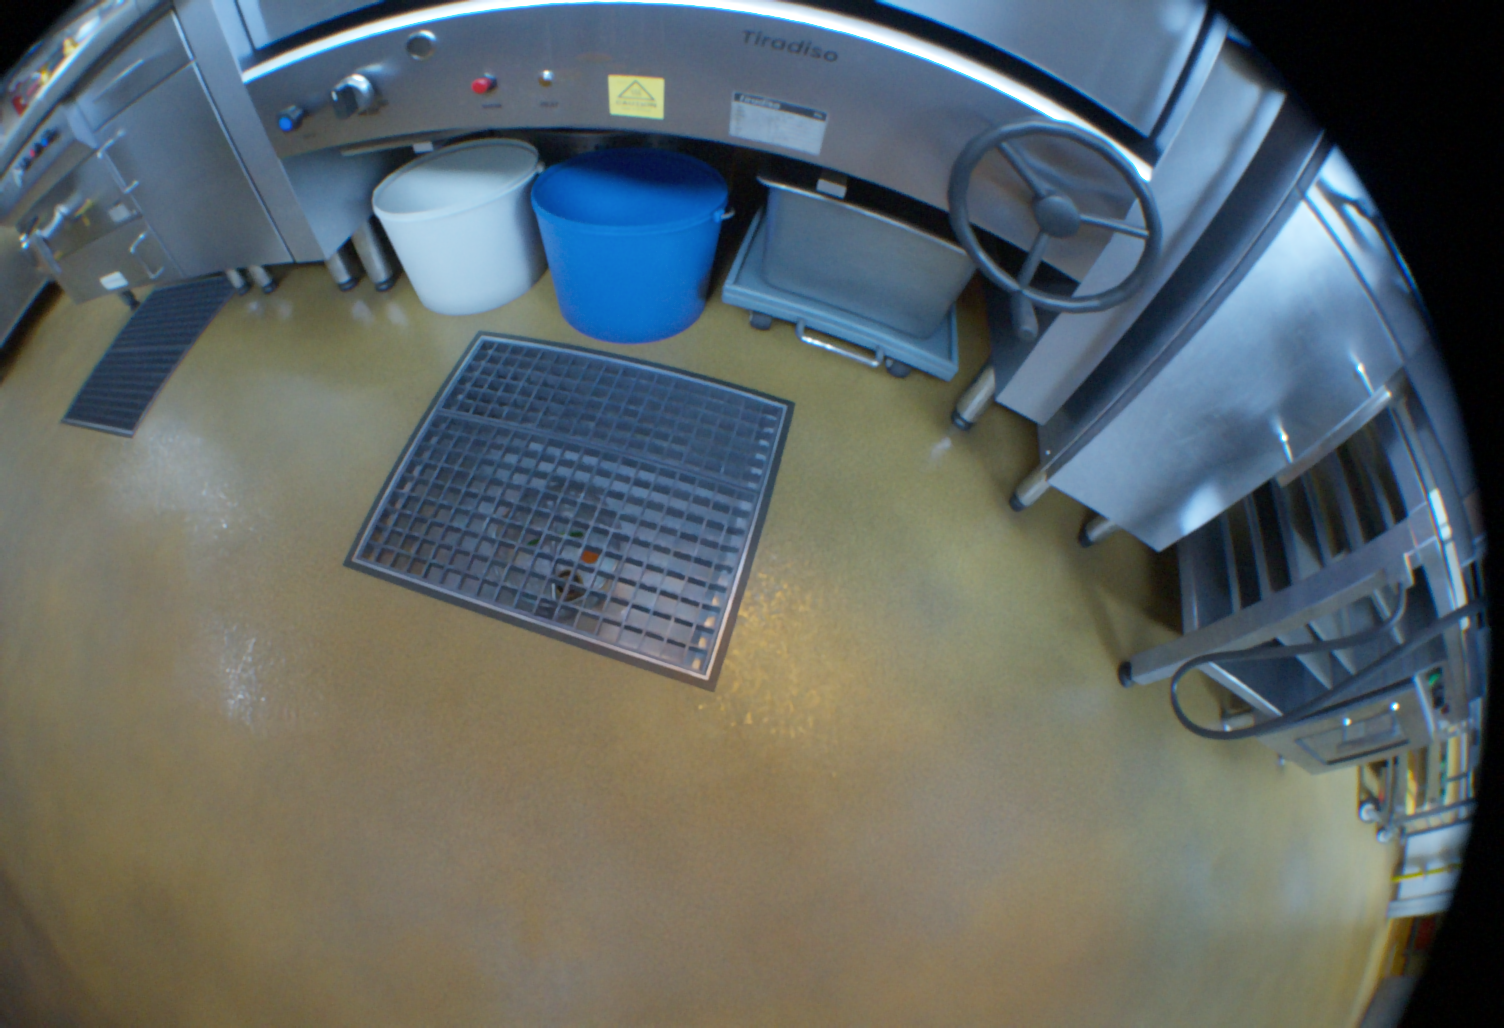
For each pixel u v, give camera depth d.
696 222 0.600
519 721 0.674
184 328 0.931
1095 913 0.582
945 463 0.773
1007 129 0.222
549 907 0.615
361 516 0.750
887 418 0.794
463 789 0.652
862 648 0.696
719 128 0.375
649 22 0.264
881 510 0.749
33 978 0.486
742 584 0.717
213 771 0.649
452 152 0.700
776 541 0.734
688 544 0.885
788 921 0.607
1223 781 0.619
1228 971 0.500
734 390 0.802
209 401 0.837
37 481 0.830
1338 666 0.335
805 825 0.639
